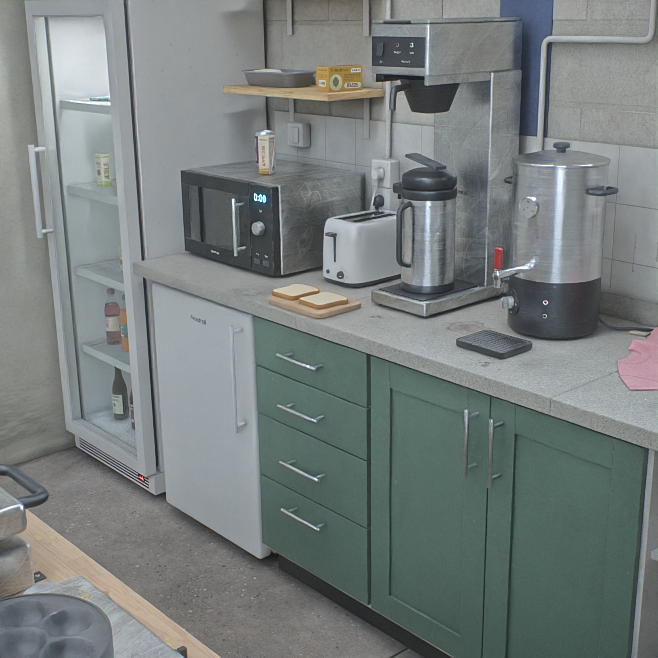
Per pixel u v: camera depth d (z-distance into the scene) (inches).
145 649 47.79
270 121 145.51
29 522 66.06
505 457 92.07
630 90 101.70
